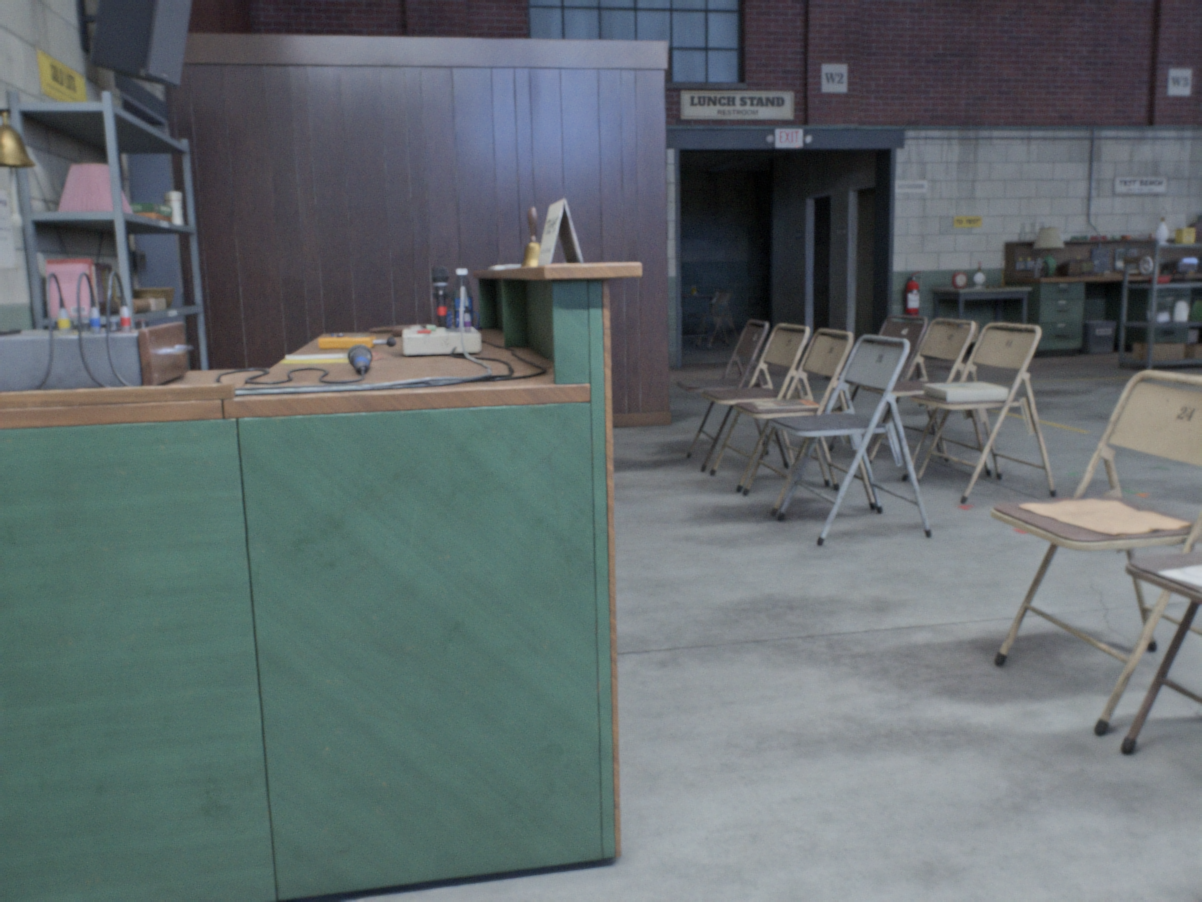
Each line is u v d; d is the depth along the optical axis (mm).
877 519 4427
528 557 1760
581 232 6951
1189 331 12049
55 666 1645
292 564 1688
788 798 2118
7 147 3383
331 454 1671
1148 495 4756
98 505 1618
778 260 15645
